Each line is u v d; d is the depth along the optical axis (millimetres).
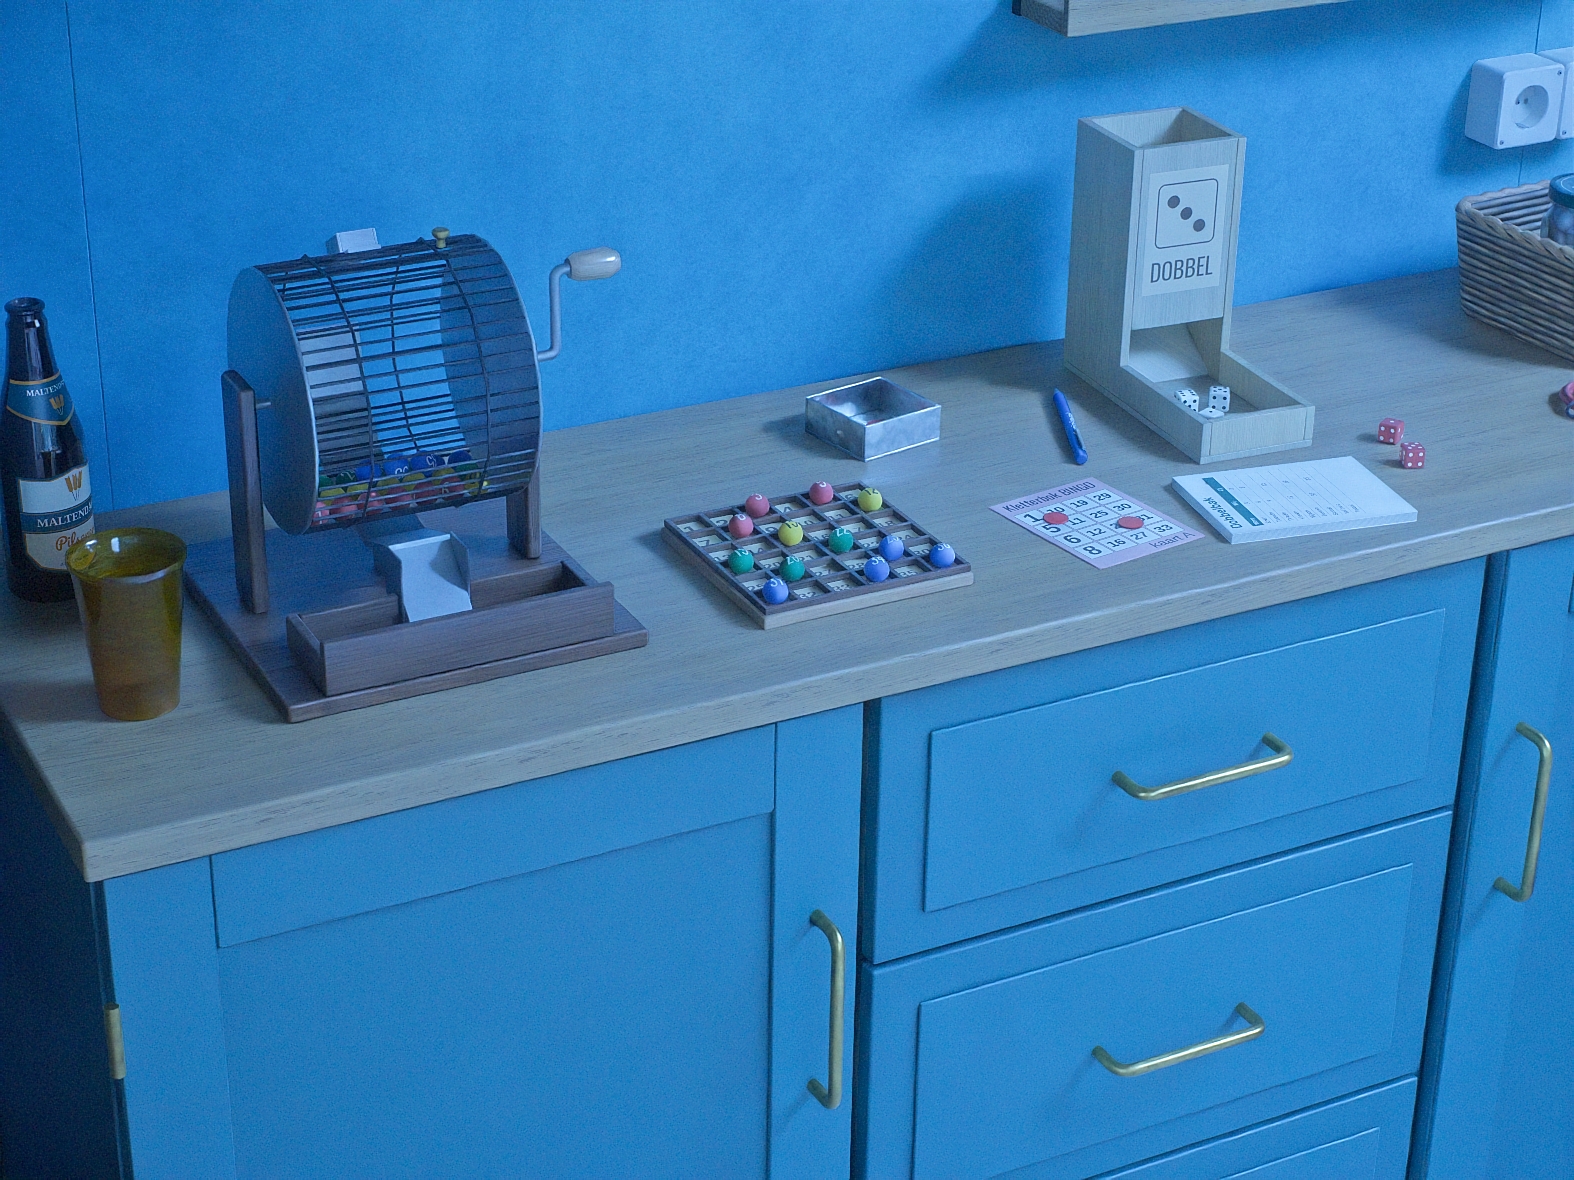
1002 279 2433
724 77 2236
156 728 1834
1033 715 2025
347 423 2037
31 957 1994
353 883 1816
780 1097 2055
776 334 2351
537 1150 1979
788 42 2250
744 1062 2034
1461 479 2212
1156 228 2280
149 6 2007
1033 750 2038
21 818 1925
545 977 1923
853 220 2342
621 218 2243
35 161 2013
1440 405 2344
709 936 1974
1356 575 2101
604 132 2207
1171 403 2254
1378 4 2501
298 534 1908
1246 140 2494
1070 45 2372
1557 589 2218
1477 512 2158
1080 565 2067
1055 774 2057
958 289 2416
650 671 1913
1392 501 2154
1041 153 2401
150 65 2024
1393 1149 2403
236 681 1892
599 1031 1963
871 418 2295
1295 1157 2344
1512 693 2241
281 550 2038
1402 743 2209
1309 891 2230
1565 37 2614
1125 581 2045
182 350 2119
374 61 2099
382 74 2106
